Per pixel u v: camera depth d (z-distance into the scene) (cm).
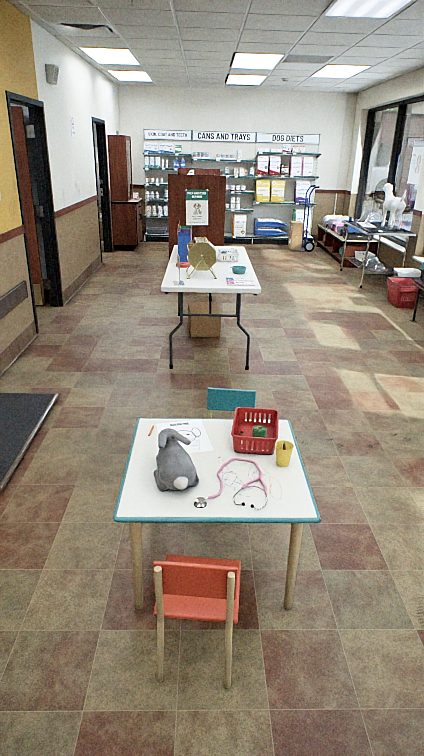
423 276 538.7
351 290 685.6
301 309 595.8
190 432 231.4
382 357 461.0
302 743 157.6
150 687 172.7
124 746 155.5
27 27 456.0
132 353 453.7
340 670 180.3
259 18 437.4
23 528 242.7
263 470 205.4
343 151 982.7
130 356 447.0
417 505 266.7
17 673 176.0
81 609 201.1
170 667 179.6
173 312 571.3
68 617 197.5
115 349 461.6
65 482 276.9
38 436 319.9
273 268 802.4
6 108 410.5
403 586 216.2
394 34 481.3
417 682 176.9
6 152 411.8
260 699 169.9
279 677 177.2
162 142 963.1
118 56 636.5
